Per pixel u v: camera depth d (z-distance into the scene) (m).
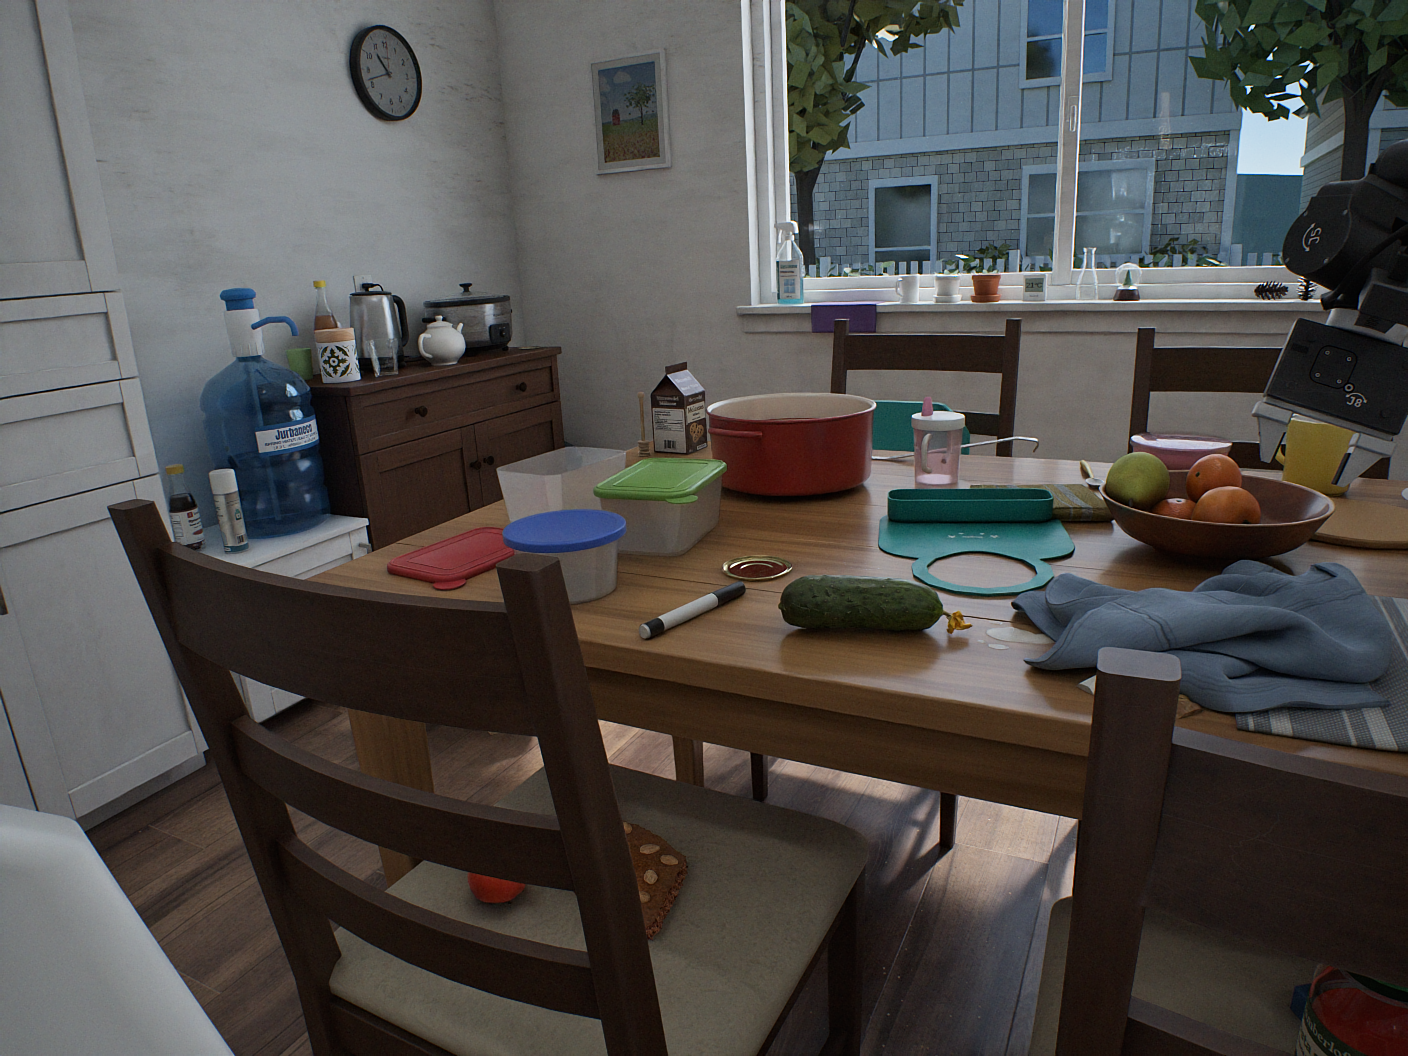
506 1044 0.737
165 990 0.153
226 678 0.708
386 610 0.519
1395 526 0.984
